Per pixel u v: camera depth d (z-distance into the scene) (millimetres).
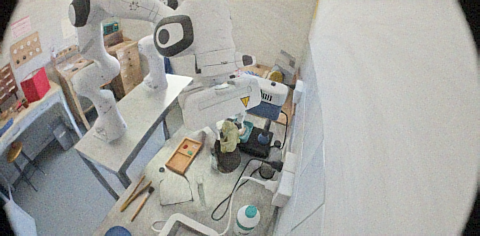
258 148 822
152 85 1081
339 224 157
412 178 76
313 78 665
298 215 311
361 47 227
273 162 561
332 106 338
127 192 575
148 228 488
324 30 631
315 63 717
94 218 1070
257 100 423
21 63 755
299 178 423
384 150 124
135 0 312
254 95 413
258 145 837
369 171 140
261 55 1798
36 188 956
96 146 675
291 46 1621
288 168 511
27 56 819
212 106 351
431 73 70
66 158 1437
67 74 1265
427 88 75
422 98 81
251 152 831
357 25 251
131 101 995
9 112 696
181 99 321
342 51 336
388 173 108
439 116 60
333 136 285
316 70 651
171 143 820
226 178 712
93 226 1009
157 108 970
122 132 765
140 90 1107
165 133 1744
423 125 76
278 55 1729
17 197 694
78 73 476
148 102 1007
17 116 709
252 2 1487
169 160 723
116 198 993
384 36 150
